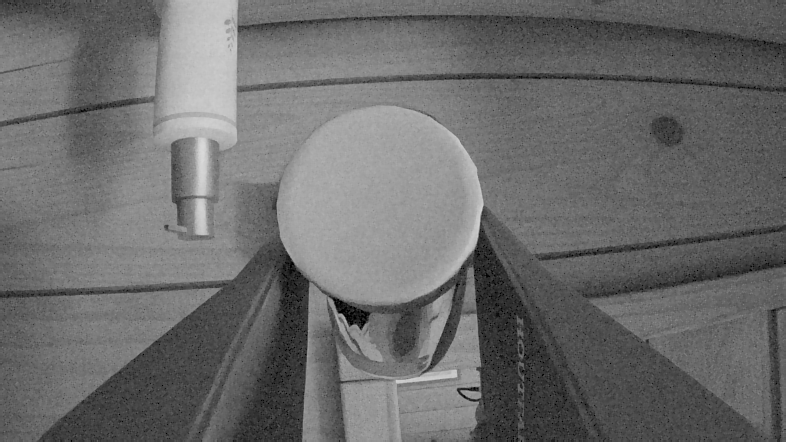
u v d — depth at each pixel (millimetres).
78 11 447
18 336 392
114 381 54
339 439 407
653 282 453
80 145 426
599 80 482
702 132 486
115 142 430
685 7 437
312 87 454
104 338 402
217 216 428
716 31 483
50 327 397
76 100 432
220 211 429
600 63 485
